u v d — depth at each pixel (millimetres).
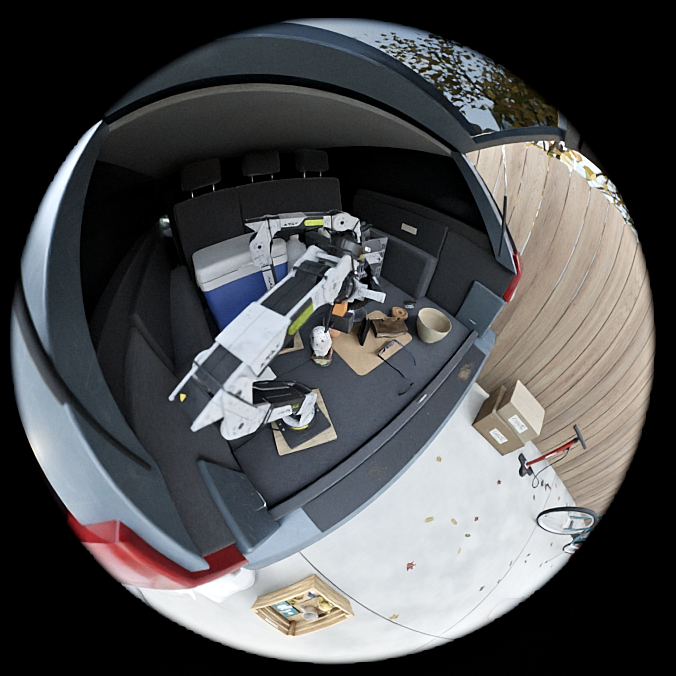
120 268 286
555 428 732
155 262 459
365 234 571
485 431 1048
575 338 545
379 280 1174
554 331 683
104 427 74
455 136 339
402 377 720
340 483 468
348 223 522
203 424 168
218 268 583
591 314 401
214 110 168
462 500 795
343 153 1030
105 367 136
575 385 573
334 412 618
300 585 424
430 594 332
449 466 968
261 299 262
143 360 249
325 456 521
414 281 1021
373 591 429
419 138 438
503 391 1065
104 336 150
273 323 234
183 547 67
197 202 650
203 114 166
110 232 235
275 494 430
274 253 690
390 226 1050
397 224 1004
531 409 798
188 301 572
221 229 799
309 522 386
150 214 693
